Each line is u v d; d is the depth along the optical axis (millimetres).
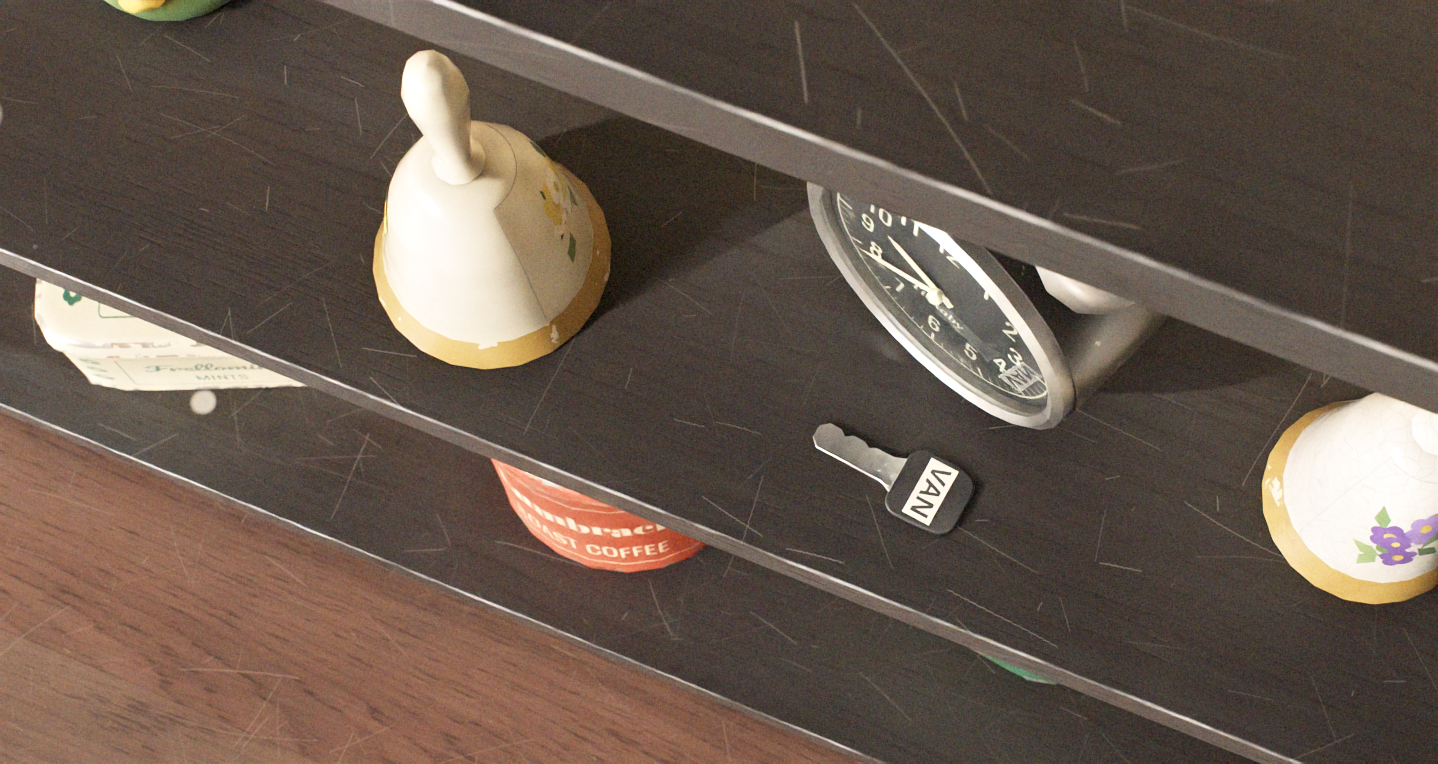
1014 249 360
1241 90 353
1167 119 352
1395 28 357
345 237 678
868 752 932
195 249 678
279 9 703
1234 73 354
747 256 675
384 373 664
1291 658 633
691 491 651
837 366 663
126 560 1003
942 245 563
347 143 688
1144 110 353
